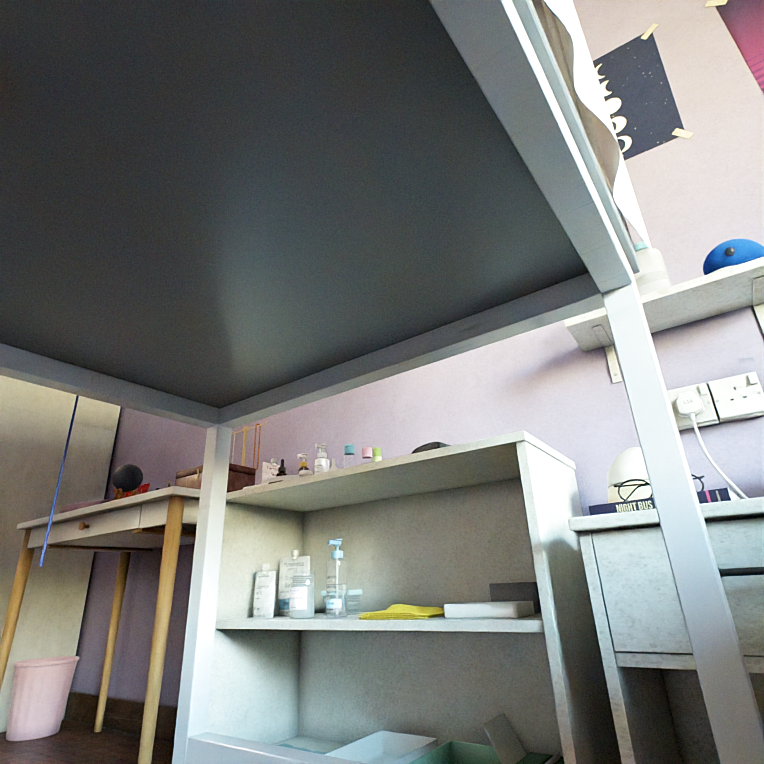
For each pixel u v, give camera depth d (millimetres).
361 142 483
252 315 774
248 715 1262
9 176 504
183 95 430
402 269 677
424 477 1177
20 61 398
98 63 402
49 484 2258
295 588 1196
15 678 1852
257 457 1881
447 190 545
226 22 377
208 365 935
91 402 2510
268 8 369
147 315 762
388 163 508
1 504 2090
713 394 1038
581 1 1623
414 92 436
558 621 809
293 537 1546
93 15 369
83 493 2368
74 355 876
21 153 479
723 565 661
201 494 1093
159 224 577
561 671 763
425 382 1526
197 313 762
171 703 1751
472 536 1250
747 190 1152
